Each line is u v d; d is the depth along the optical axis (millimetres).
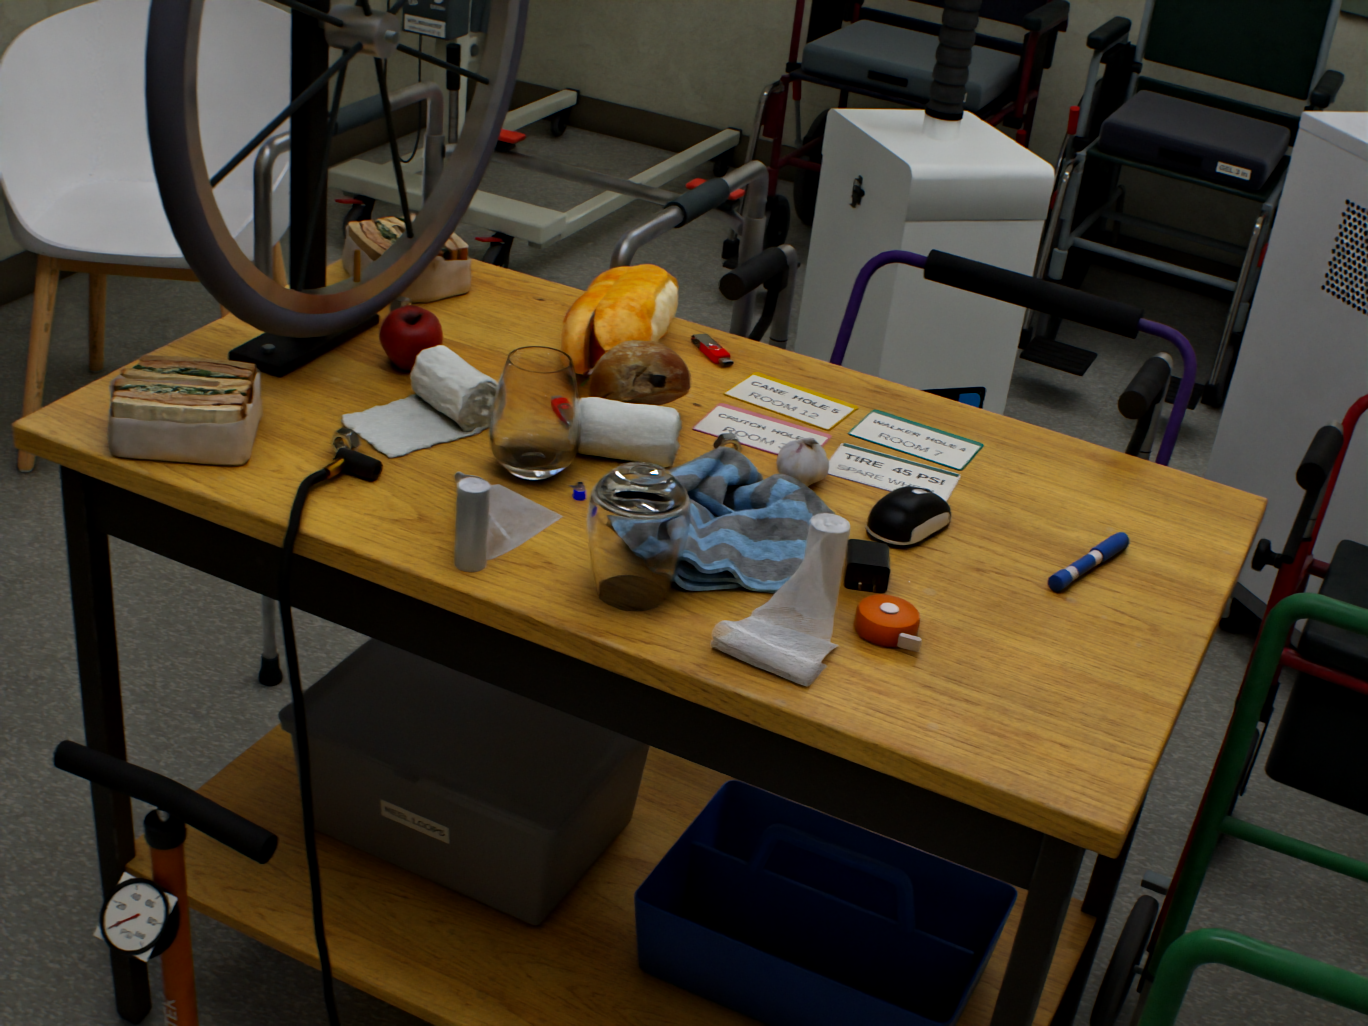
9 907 2226
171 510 1647
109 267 3035
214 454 1600
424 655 1583
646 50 5040
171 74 1402
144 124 3276
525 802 1868
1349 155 2634
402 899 1961
